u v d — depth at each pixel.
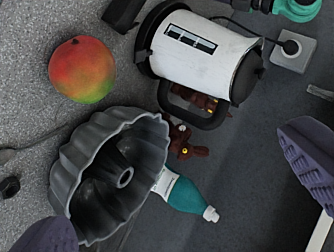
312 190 0.082
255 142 0.832
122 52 0.631
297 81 0.828
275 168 0.793
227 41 0.593
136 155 0.736
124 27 0.570
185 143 0.731
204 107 0.768
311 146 0.077
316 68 0.816
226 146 0.862
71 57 0.456
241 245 0.779
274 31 0.893
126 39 0.627
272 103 0.840
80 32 0.532
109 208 0.676
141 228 0.903
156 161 0.721
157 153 0.720
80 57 0.459
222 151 0.863
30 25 0.458
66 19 0.502
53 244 0.091
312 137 0.081
